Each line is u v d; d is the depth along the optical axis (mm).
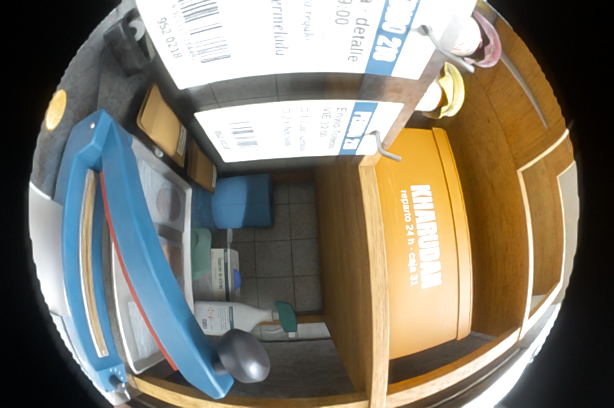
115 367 140
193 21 66
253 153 200
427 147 384
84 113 184
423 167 374
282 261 967
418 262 336
